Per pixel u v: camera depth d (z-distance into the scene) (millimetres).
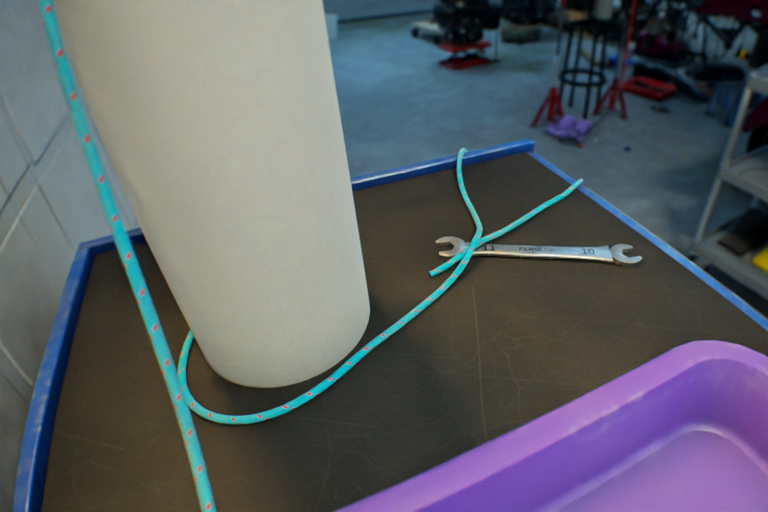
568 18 2567
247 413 242
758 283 1429
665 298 303
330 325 251
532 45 4712
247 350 235
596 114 3076
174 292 228
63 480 207
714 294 303
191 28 145
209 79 156
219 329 228
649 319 288
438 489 169
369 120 3126
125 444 226
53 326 286
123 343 284
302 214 205
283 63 170
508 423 233
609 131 2851
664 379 204
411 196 422
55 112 464
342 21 6113
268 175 185
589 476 202
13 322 303
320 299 236
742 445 210
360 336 284
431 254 350
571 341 276
